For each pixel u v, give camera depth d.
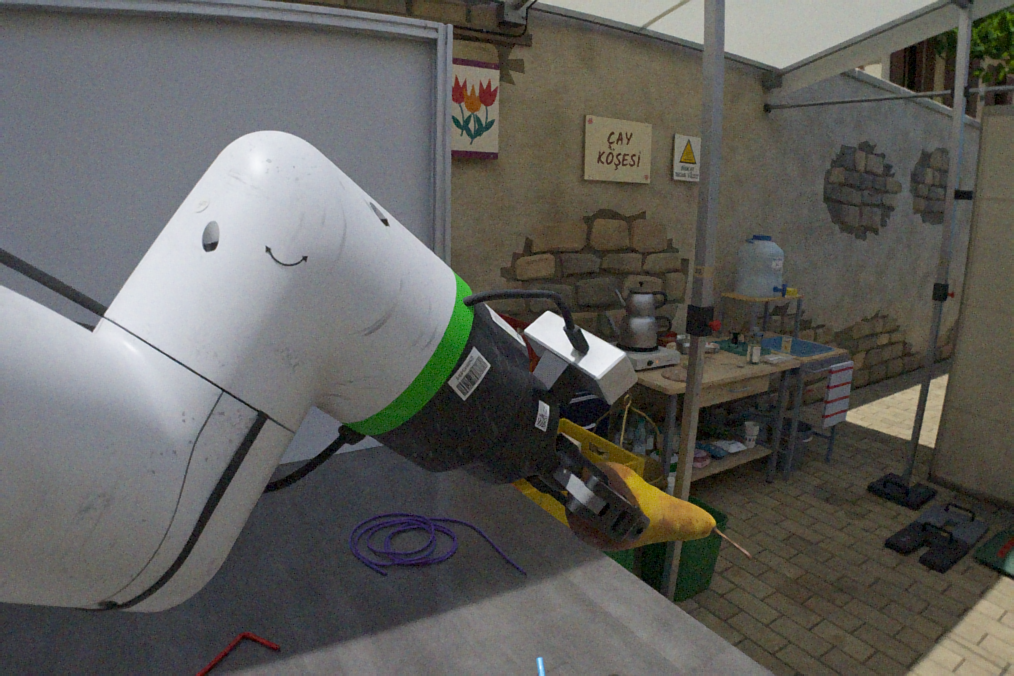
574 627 0.644
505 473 0.355
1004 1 2.023
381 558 0.775
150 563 0.202
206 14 0.815
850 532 2.291
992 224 2.158
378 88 1.006
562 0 2.241
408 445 0.314
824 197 3.557
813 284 3.648
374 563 0.759
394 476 1.020
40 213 0.778
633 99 2.629
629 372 0.356
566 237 2.597
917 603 1.803
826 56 2.732
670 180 2.842
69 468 0.161
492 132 2.299
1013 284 2.111
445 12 2.121
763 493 2.673
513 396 0.321
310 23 0.898
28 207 0.768
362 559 0.764
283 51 0.912
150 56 0.811
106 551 0.180
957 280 4.967
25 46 0.720
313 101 0.955
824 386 3.954
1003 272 2.141
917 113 4.035
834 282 3.779
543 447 0.355
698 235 1.515
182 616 0.629
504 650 0.607
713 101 1.416
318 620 0.644
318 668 0.569
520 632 0.636
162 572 0.210
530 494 1.505
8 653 0.535
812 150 3.403
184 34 0.829
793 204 3.394
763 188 3.209
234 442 0.229
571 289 2.673
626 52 2.560
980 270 2.223
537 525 0.868
